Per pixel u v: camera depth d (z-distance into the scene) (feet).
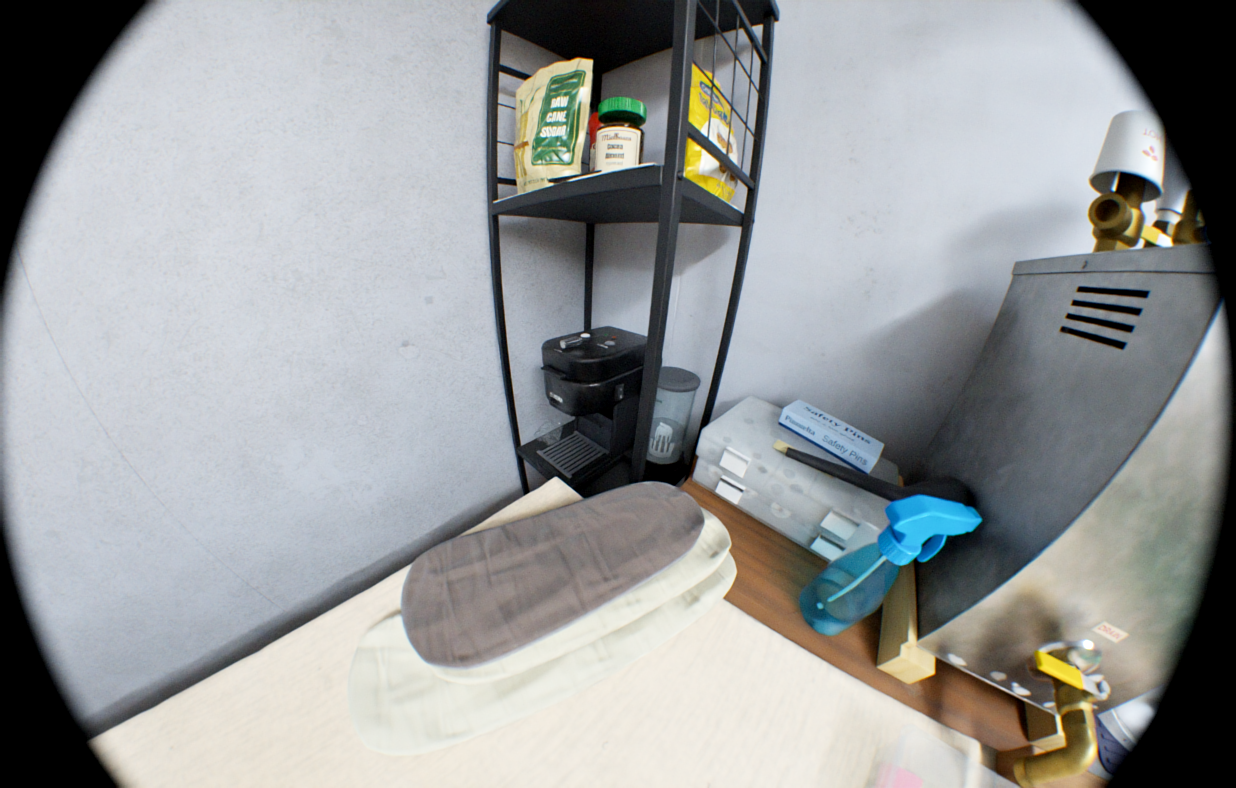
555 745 0.461
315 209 0.852
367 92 0.732
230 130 0.407
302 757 0.264
